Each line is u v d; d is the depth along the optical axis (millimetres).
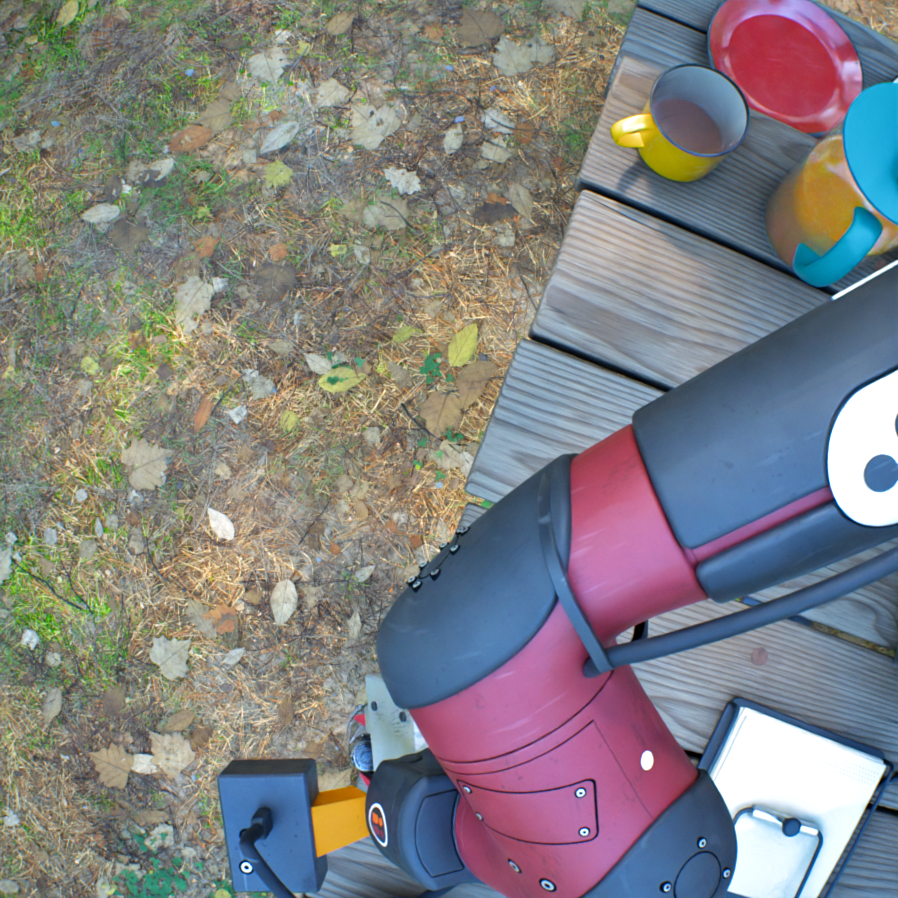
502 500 341
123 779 1504
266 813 425
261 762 458
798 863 751
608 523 298
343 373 1533
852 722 781
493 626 309
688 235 793
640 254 792
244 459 1528
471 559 324
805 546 283
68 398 1526
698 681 781
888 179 581
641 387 788
